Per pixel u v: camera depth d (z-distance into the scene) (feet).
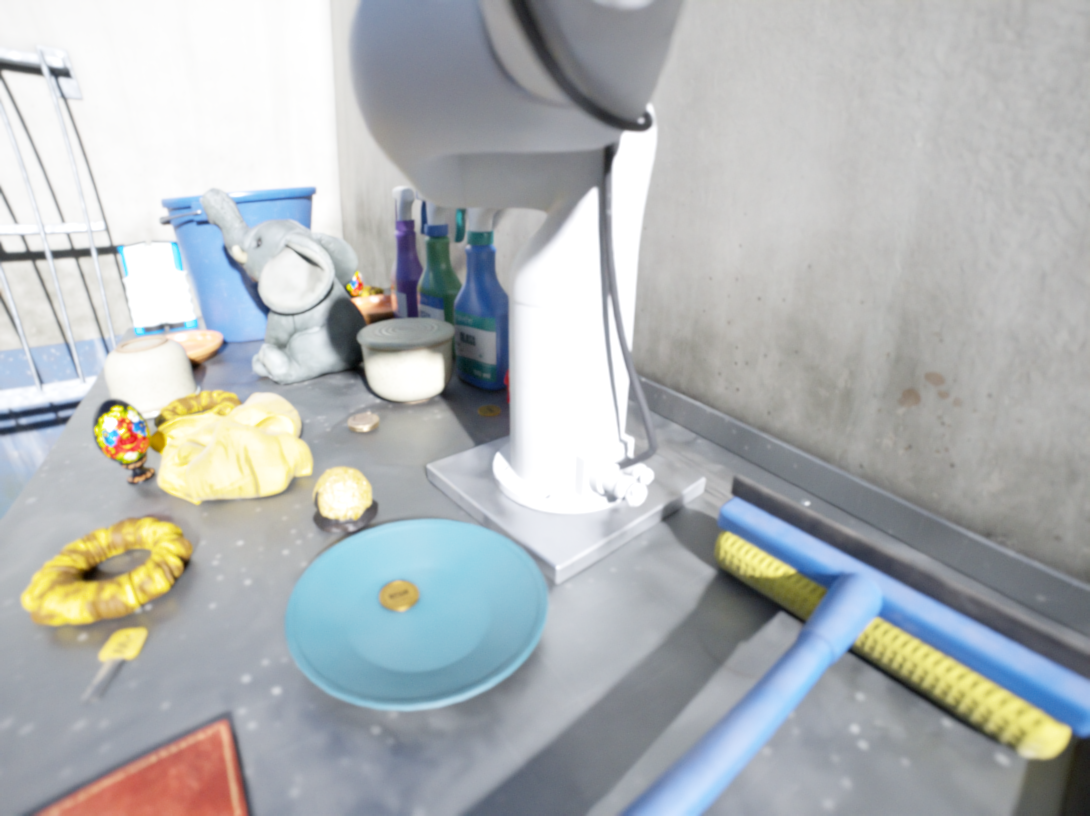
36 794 0.651
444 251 2.404
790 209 1.383
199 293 2.710
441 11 0.643
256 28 4.679
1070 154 0.838
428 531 1.226
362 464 1.612
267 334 2.199
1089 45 0.799
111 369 1.784
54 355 4.658
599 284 1.132
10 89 3.894
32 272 4.347
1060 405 0.919
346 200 5.591
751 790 0.681
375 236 4.839
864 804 0.651
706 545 1.265
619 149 1.006
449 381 2.284
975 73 0.923
